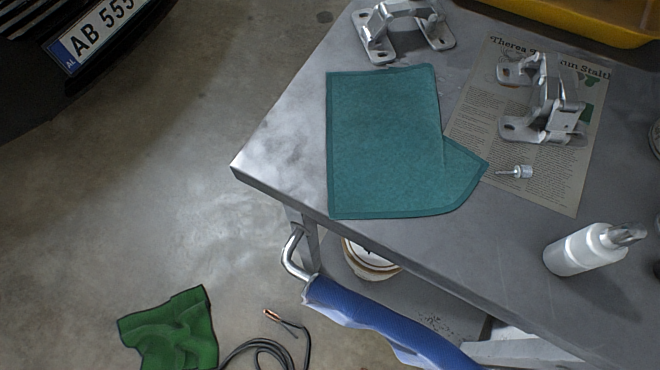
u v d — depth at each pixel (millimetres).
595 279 395
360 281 1076
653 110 484
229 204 1355
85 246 1297
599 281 394
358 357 1138
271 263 1263
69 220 1338
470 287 393
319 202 436
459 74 513
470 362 449
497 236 416
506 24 551
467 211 429
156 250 1287
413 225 423
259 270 1253
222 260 1269
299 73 518
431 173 431
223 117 1516
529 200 434
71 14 1103
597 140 466
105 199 1370
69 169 1425
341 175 448
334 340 1159
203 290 1223
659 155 448
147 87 1585
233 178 1399
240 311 1199
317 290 490
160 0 1421
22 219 1342
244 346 1138
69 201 1369
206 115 1521
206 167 1420
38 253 1289
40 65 1113
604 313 381
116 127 1502
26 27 1039
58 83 1194
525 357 645
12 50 1033
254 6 1781
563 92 433
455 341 1006
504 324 974
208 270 1256
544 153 459
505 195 437
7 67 1046
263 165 458
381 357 1137
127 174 1412
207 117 1517
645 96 493
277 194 456
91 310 1207
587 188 439
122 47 1367
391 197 435
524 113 484
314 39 1688
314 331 1171
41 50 1091
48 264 1272
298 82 511
